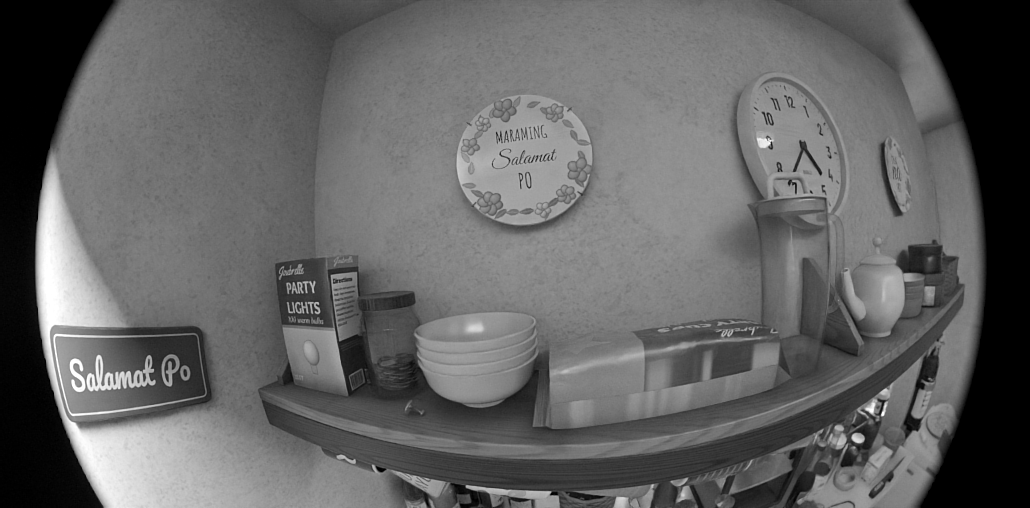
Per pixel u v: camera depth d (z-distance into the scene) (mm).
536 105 370
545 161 379
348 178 462
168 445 121
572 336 401
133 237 128
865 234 274
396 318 452
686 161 359
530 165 384
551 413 247
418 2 428
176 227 199
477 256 422
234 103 267
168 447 119
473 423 273
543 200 380
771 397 202
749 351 223
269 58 311
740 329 236
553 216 371
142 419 95
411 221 440
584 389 246
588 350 261
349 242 465
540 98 365
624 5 357
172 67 128
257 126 325
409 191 439
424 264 438
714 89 340
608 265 388
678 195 365
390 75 441
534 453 228
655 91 361
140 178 129
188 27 120
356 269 384
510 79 402
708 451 197
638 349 246
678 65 349
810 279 300
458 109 419
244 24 227
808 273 305
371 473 520
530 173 384
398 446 256
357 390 347
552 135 375
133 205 124
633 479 212
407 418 282
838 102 267
